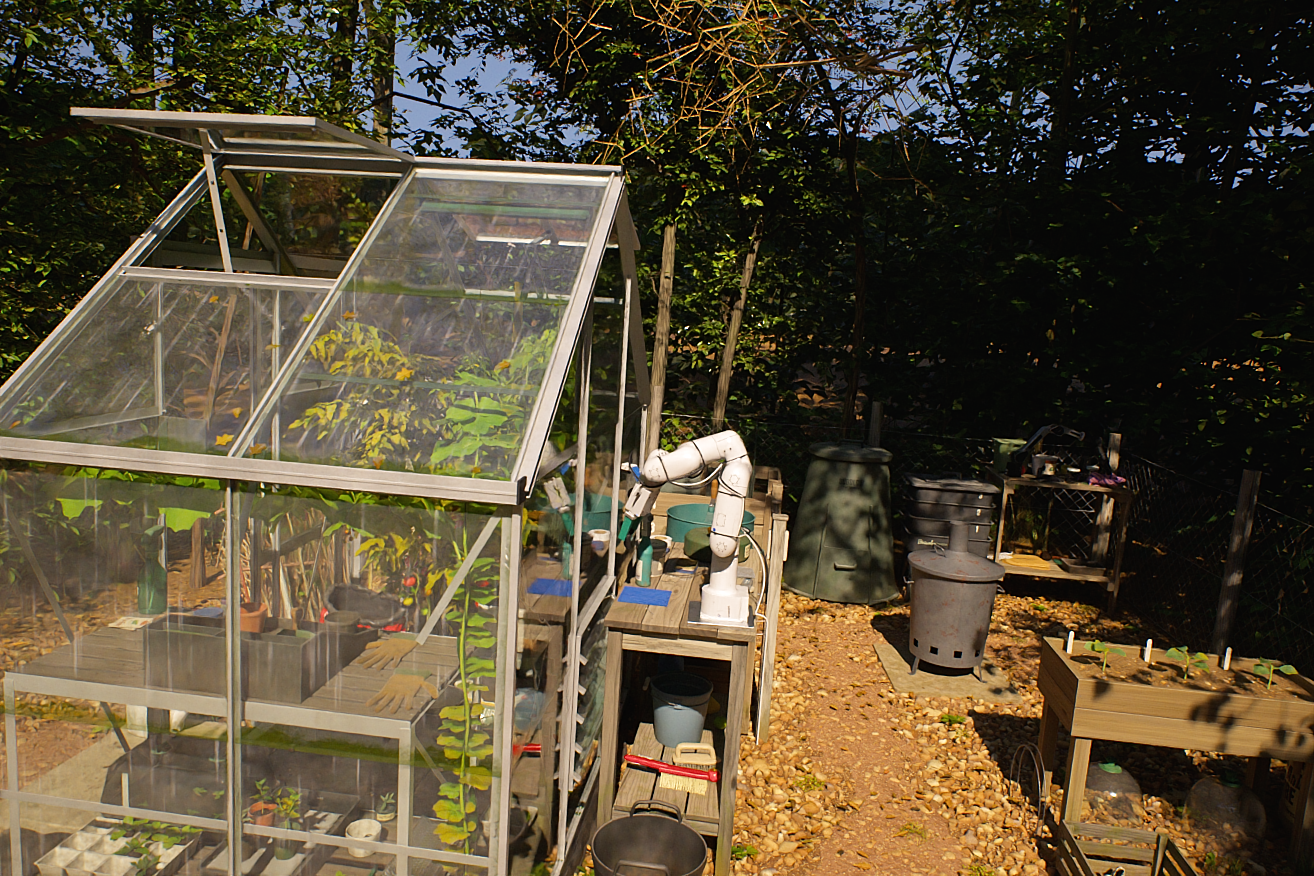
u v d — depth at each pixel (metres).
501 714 1.899
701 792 2.862
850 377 6.833
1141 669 3.189
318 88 6.751
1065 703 3.065
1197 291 5.739
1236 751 2.929
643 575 2.979
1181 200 7.809
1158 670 3.186
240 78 4.587
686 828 2.632
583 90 6.111
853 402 6.855
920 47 4.153
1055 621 5.390
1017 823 3.190
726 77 5.749
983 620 4.315
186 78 4.339
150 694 2.027
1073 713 2.984
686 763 2.996
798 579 5.639
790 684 4.269
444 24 5.895
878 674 4.442
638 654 4.501
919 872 2.861
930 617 4.340
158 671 2.039
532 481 1.860
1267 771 3.249
